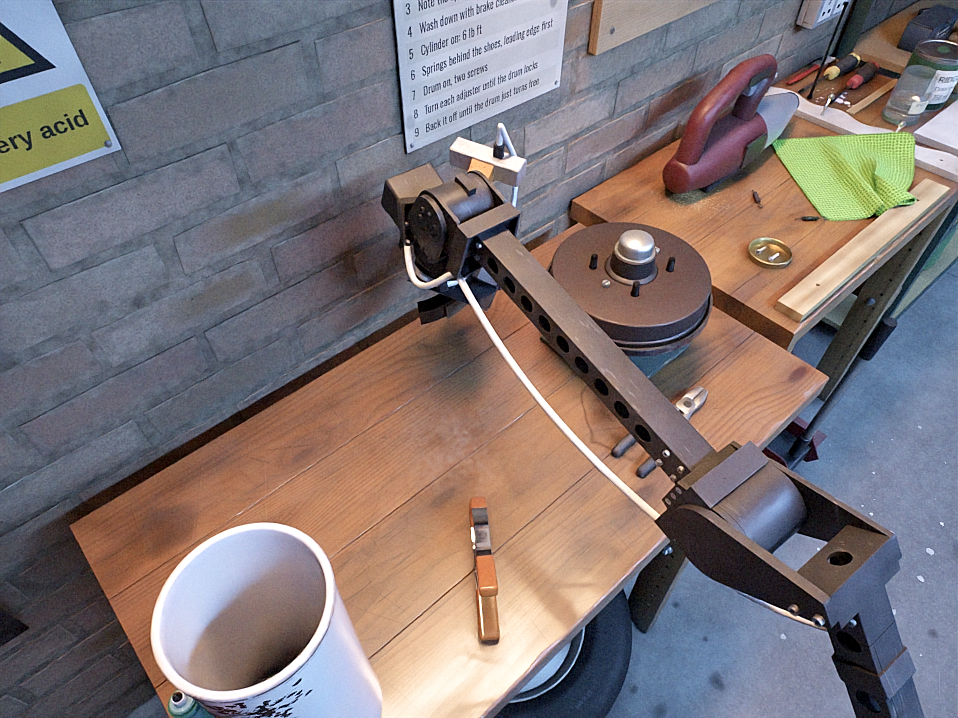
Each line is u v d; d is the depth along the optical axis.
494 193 0.661
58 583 0.929
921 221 1.192
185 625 0.489
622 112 1.198
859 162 1.307
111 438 0.844
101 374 0.783
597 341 0.588
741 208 1.218
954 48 1.398
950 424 1.943
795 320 1.025
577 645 1.417
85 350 0.750
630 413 0.562
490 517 0.806
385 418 0.904
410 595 0.742
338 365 1.064
